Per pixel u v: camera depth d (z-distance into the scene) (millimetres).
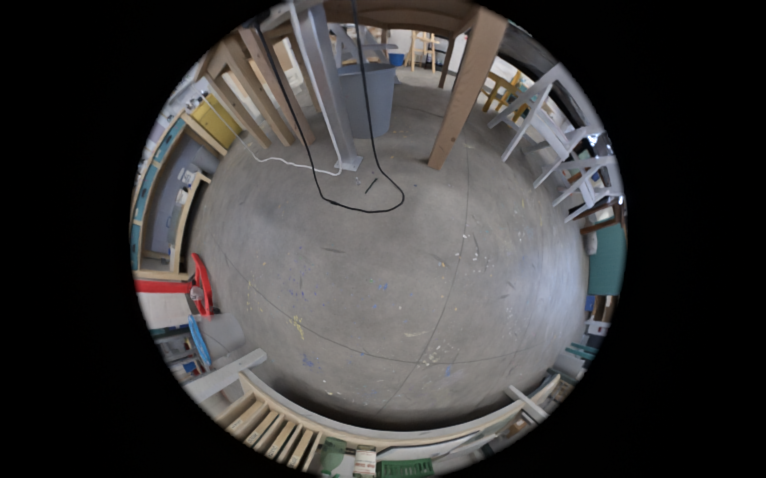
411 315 386
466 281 399
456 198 463
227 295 393
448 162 501
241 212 494
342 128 319
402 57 858
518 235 421
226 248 454
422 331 370
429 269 415
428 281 407
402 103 625
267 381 268
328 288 412
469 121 594
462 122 243
